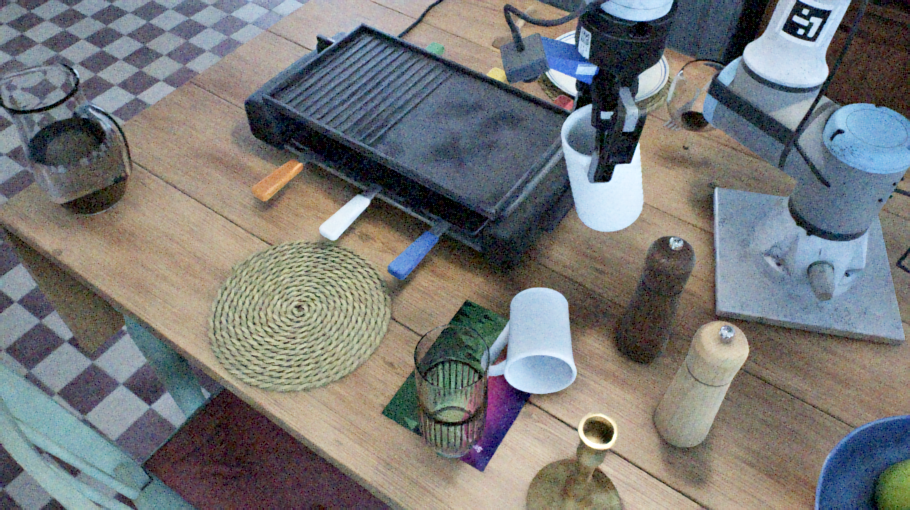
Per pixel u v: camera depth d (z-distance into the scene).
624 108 0.589
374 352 0.838
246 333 0.849
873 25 1.892
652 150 1.055
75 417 0.880
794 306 0.861
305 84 0.990
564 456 0.758
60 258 0.926
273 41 1.225
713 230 0.957
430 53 1.022
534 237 0.904
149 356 1.215
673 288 0.730
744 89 0.812
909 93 1.951
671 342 0.847
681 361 0.831
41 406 0.820
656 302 0.750
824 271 0.826
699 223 0.965
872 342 0.847
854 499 0.702
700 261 0.924
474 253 0.932
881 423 0.702
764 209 0.960
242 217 0.971
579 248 0.937
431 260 0.924
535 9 1.286
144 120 1.096
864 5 0.676
